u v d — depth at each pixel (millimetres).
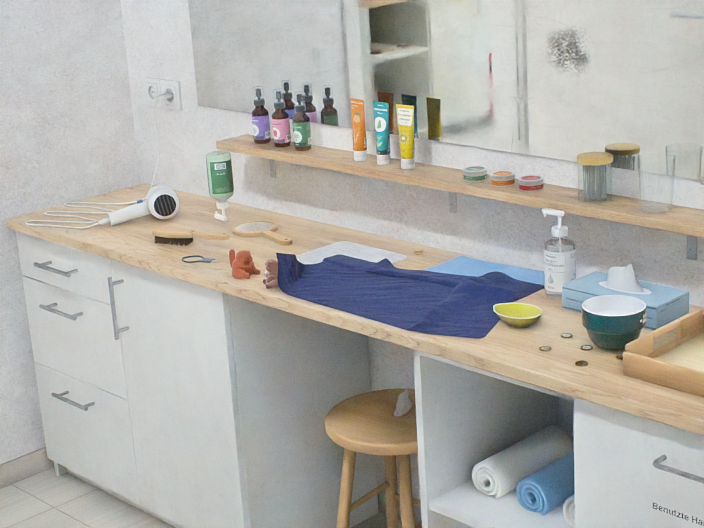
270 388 3339
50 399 3919
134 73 4038
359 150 3318
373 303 2908
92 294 3603
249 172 3761
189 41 3807
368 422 3181
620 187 2867
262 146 3556
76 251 3606
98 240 3527
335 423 3187
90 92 3979
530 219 3069
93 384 3719
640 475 2404
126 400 3615
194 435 3418
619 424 2409
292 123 3463
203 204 3817
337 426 3170
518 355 2579
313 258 3252
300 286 3053
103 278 3543
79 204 3904
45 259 3736
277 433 3383
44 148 3903
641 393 2373
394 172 3192
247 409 3298
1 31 3744
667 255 2825
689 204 2755
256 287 3073
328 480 3542
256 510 3378
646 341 2476
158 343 3431
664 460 2357
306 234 3462
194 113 3874
